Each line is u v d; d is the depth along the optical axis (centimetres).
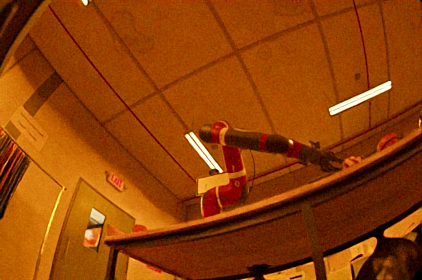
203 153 336.1
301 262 142.2
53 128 258.4
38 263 135.1
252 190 455.8
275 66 292.2
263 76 303.0
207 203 135.3
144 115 346.4
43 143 234.8
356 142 385.6
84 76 297.6
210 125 119.9
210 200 134.7
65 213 228.5
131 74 300.1
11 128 191.5
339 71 290.0
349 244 129.6
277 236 107.7
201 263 136.2
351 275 198.7
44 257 170.3
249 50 278.6
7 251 129.6
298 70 294.3
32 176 203.0
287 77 302.5
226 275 162.2
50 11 223.4
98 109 337.3
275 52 278.7
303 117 347.8
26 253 151.2
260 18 249.2
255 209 87.2
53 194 223.2
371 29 237.5
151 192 414.9
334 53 272.0
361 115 341.8
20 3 41.3
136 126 360.5
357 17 219.8
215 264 138.0
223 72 300.4
